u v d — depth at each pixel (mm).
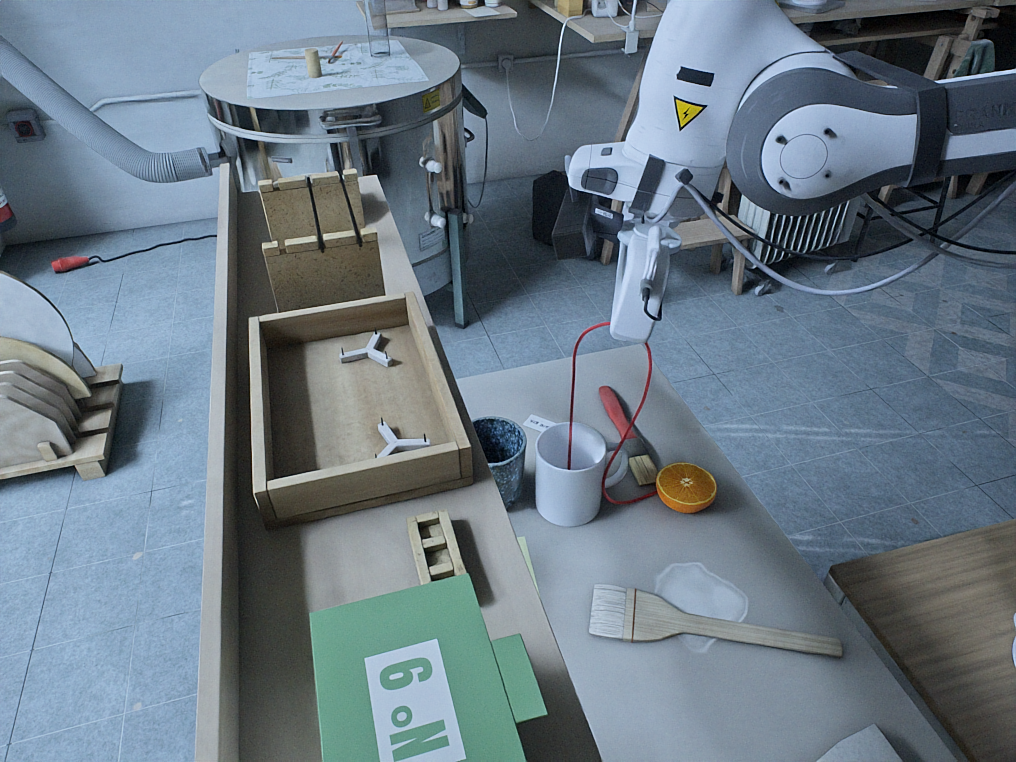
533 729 339
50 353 1999
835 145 480
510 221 3249
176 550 1830
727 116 581
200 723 308
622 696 690
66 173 3035
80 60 2808
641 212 629
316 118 1940
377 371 543
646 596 767
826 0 2753
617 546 830
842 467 2023
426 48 2381
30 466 1953
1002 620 956
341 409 509
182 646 1619
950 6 2814
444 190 2271
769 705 681
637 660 719
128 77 2889
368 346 558
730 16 536
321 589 401
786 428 2152
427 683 282
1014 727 846
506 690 279
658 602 761
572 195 687
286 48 2406
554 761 327
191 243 3128
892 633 943
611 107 3556
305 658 369
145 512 1930
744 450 2082
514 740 264
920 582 1004
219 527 392
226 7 2840
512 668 286
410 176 2136
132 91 2922
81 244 3135
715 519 859
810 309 2652
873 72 504
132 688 1543
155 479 2025
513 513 871
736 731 663
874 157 485
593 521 859
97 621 1672
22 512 1937
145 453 2108
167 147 3086
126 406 2276
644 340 635
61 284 2871
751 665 713
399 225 2201
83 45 2781
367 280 600
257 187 2117
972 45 2857
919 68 3930
